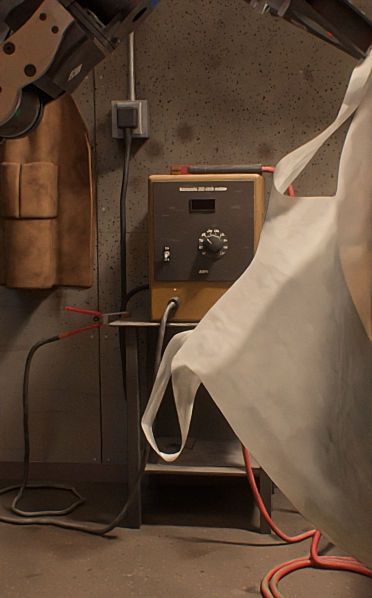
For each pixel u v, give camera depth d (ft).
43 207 8.156
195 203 7.190
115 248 8.508
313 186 8.193
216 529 7.509
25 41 2.280
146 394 8.640
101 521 7.722
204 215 7.195
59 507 8.085
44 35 2.274
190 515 7.848
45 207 8.171
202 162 8.301
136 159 8.379
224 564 6.786
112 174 8.426
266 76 8.130
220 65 8.173
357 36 2.362
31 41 2.278
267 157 8.211
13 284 8.233
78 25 2.280
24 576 6.603
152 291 7.342
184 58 8.208
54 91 2.477
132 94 8.225
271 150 8.199
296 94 8.114
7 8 2.410
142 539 7.303
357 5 7.952
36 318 8.695
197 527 7.559
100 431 8.749
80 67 2.408
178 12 8.166
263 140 8.203
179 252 7.258
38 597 6.250
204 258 7.237
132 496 7.221
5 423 8.868
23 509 8.042
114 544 7.202
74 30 2.282
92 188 8.374
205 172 7.531
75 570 6.701
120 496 8.371
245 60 8.138
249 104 8.180
